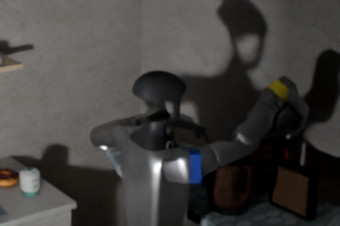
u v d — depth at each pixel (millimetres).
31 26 2674
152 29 2886
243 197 2059
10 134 2712
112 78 2914
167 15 2796
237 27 2484
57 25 2732
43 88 2751
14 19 2631
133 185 2028
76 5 2760
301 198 2071
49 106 2780
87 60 2834
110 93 2922
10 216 2244
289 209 2113
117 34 2886
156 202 1947
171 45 2797
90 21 2807
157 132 1982
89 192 2960
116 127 2184
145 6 2906
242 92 2502
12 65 2452
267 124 1933
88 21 2802
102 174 2978
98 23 2829
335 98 2173
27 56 2688
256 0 2395
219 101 2606
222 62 2568
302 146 2304
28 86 2715
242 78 2493
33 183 2360
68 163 2877
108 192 3012
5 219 2226
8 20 2619
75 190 2920
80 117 2866
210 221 2071
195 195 2233
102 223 3026
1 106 2670
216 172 2092
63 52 2768
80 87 2840
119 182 3033
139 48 2958
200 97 2691
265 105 1958
